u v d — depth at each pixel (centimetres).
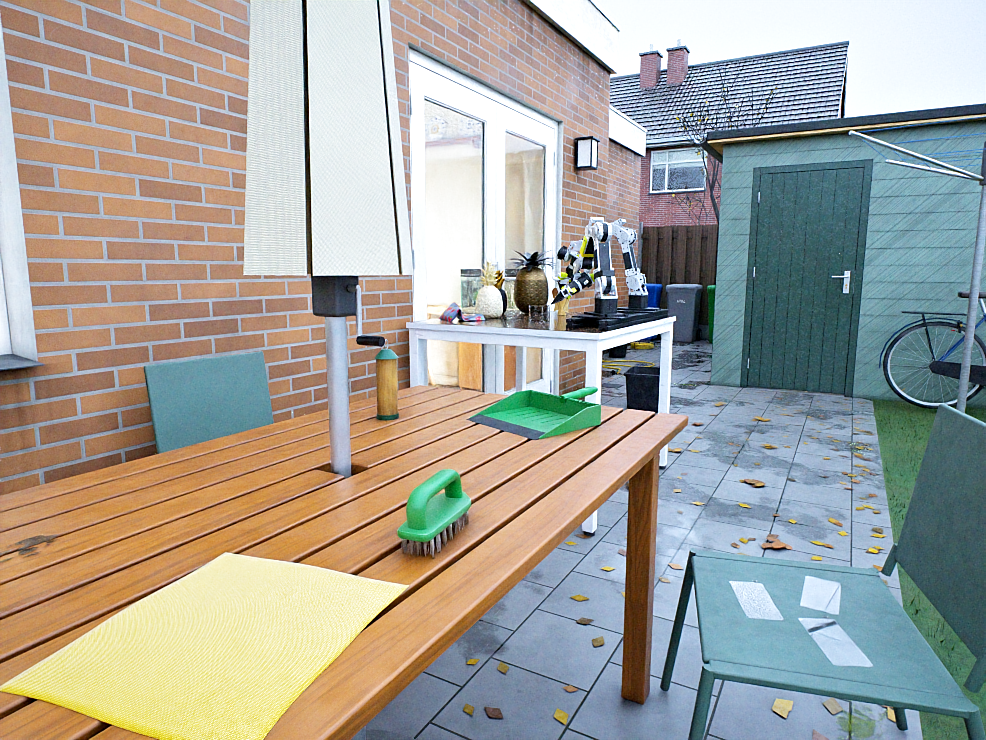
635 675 159.3
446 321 299.9
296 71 93.8
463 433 139.3
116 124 179.1
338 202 96.6
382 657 58.8
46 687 54.4
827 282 545.9
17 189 160.1
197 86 199.9
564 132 446.5
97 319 178.6
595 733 149.8
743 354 587.8
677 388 586.9
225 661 58.1
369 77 97.9
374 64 98.2
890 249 519.8
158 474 111.1
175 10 191.7
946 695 101.6
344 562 77.9
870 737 148.7
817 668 108.0
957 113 476.7
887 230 518.8
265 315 229.9
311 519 92.7
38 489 103.4
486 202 368.3
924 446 394.7
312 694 53.7
